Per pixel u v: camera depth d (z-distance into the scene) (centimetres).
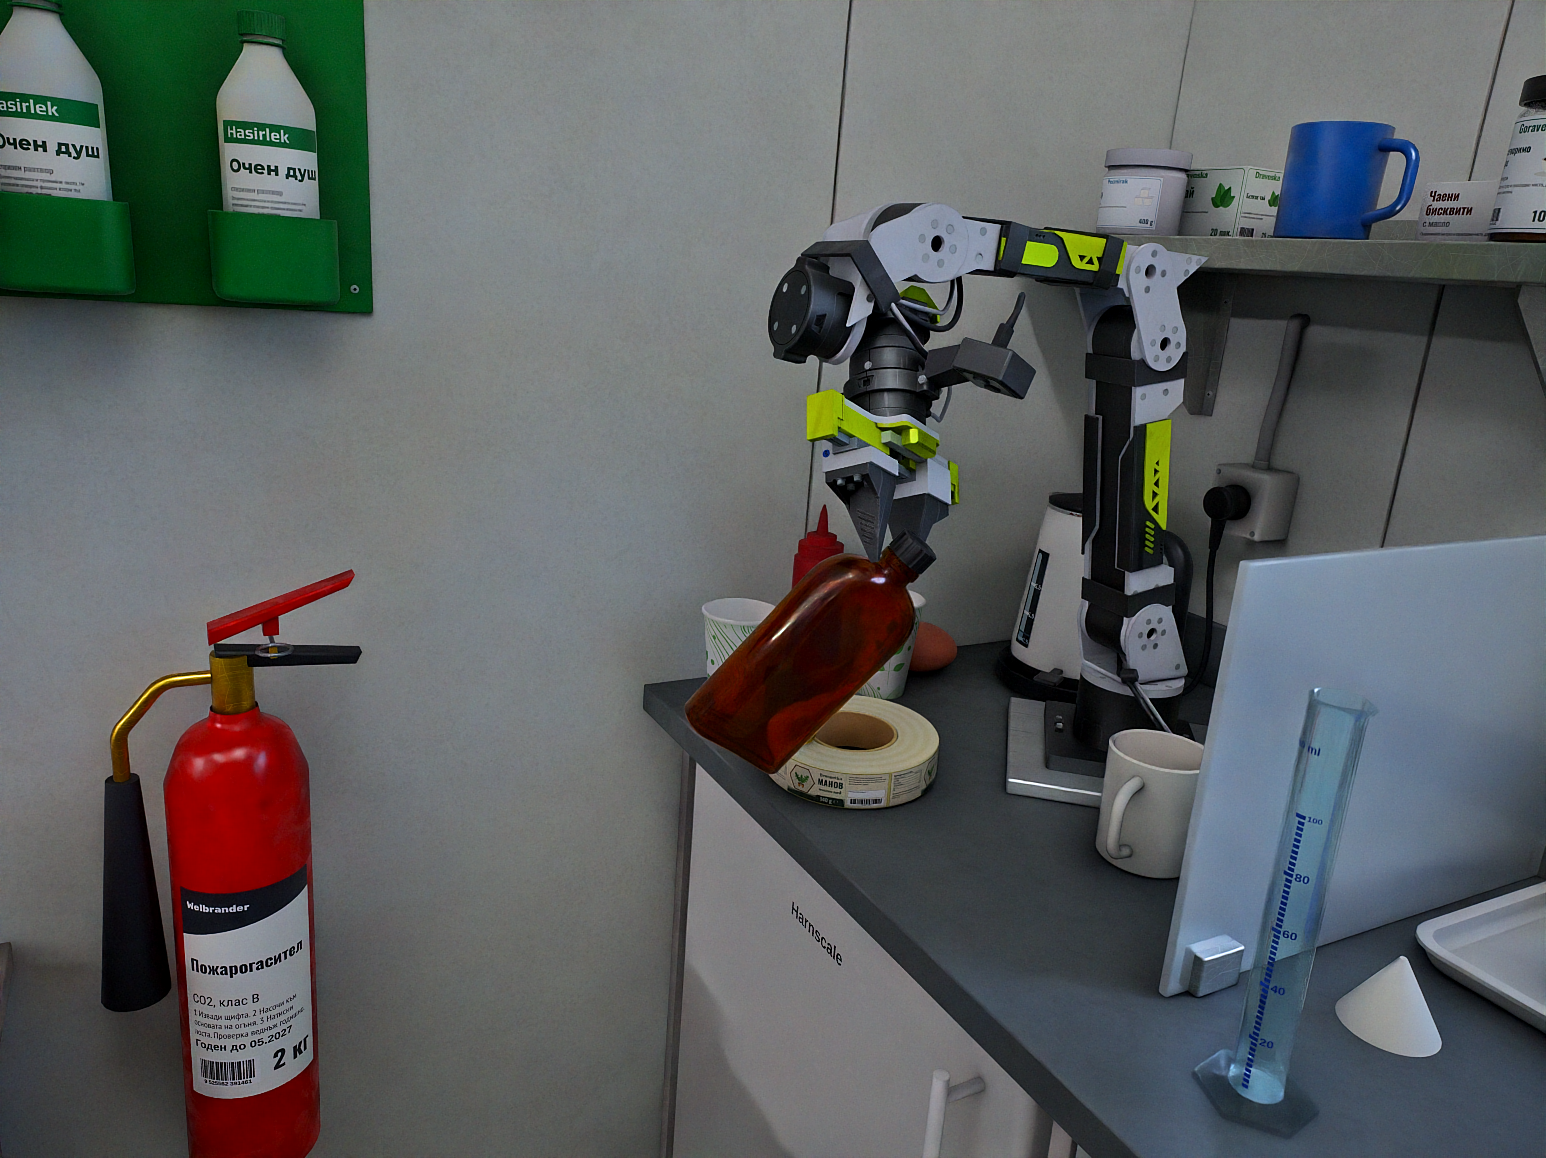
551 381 107.6
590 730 120.1
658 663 121.8
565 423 109.4
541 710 116.7
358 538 103.1
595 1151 136.2
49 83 77.2
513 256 102.8
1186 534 137.1
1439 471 109.9
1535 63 100.6
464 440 105.3
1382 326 114.0
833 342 80.9
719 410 116.9
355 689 106.8
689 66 105.7
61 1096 104.5
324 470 100.1
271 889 94.6
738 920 114.9
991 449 135.6
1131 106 131.5
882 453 77.9
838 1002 98.0
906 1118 89.8
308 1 89.4
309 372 97.4
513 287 103.6
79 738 96.8
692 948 125.9
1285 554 125.3
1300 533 123.5
